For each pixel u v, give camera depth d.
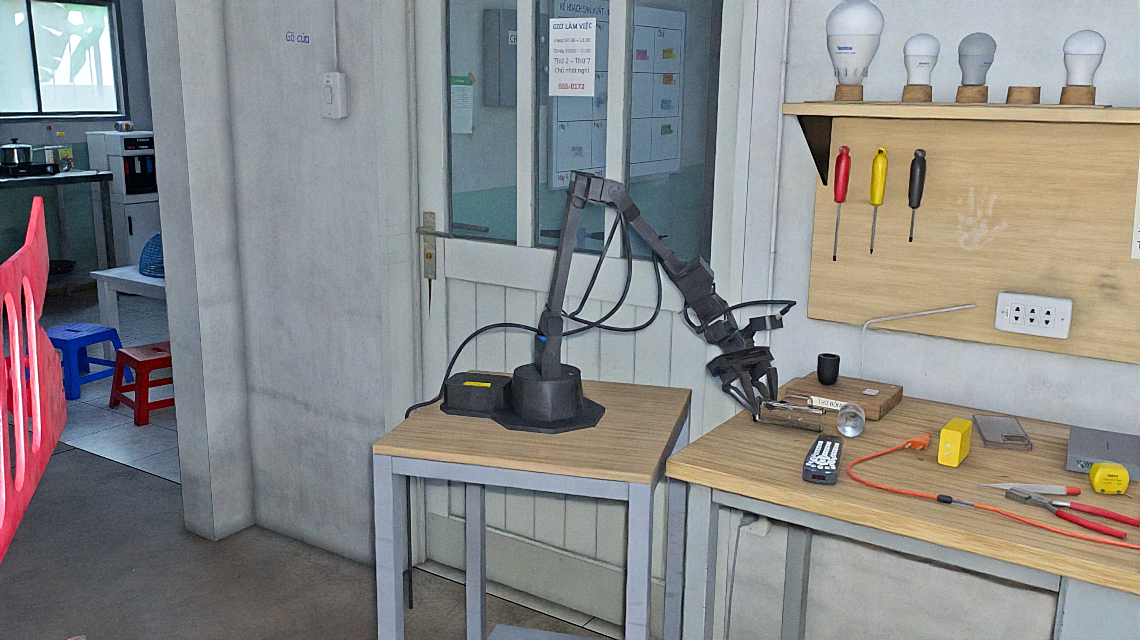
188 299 2.940
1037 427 1.792
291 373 2.977
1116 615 1.303
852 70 1.774
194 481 3.090
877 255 1.933
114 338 4.621
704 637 1.675
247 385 3.102
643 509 1.579
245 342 3.070
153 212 6.553
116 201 6.423
